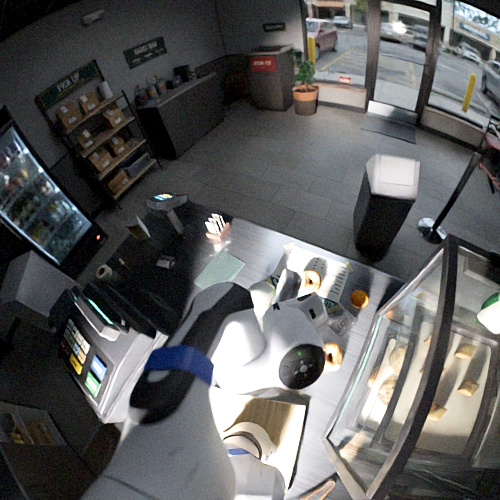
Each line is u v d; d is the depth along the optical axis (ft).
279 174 8.598
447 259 0.975
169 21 7.420
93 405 1.891
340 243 6.464
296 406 1.970
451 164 7.741
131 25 6.116
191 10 7.879
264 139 10.287
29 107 4.610
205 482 0.344
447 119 8.063
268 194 8.050
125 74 7.404
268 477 0.843
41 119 5.291
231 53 11.453
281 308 1.293
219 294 0.989
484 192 6.597
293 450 1.712
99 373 1.907
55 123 5.887
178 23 7.870
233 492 0.387
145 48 7.382
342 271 2.785
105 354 1.993
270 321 1.231
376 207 4.922
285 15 8.083
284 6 7.621
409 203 4.514
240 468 0.897
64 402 4.695
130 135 9.185
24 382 5.029
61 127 6.188
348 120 10.507
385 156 4.294
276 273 2.925
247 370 0.936
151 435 0.404
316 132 10.082
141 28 6.590
